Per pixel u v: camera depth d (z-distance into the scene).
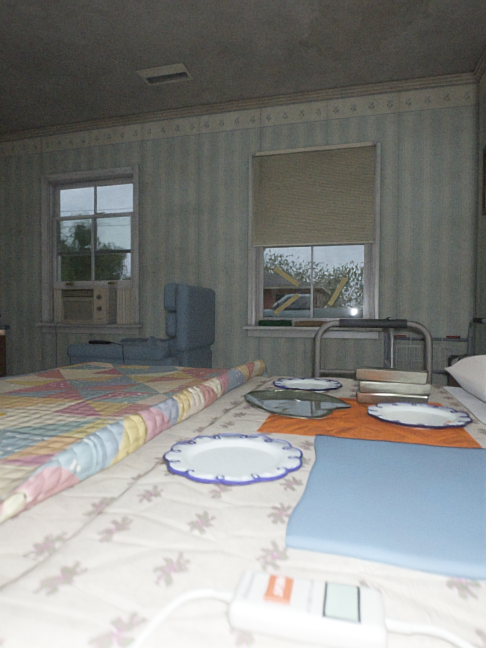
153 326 3.576
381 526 0.446
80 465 0.530
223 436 0.744
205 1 2.220
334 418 0.945
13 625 0.306
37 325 3.795
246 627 0.302
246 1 2.219
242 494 0.547
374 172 3.064
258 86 3.074
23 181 3.874
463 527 0.446
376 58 2.715
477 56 2.671
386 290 3.079
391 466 0.630
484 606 0.334
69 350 2.780
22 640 0.295
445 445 0.750
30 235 3.872
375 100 3.053
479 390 1.092
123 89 3.119
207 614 0.326
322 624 0.290
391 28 2.421
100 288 3.584
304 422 0.909
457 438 0.792
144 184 3.555
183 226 3.475
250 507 0.510
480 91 2.823
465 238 2.930
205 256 3.434
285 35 2.497
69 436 0.741
